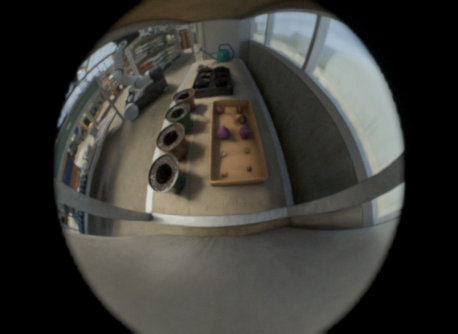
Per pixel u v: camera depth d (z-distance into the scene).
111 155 0.703
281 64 0.405
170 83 1.125
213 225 0.329
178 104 0.415
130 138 0.765
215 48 0.826
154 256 0.137
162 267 0.107
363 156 0.122
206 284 0.086
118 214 0.173
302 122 0.381
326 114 0.236
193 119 0.498
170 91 1.021
